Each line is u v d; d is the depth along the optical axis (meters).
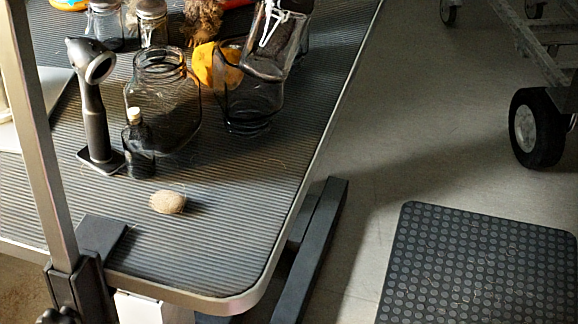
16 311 1.814
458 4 2.787
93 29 1.247
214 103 1.100
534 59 2.316
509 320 1.839
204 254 0.882
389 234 2.065
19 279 1.892
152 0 1.139
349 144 2.346
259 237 0.906
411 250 2.011
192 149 1.022
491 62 2.730
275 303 1.875
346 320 1.842
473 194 2.195
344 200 2.110
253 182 0.977
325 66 1.181
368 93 2.551
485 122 2.456
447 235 2.056
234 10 1.303
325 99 1.116
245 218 0.929
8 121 1.041
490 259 1.993
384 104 2.508
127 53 1.193
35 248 0.880
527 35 2.364
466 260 1.989
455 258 1.993
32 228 0.901
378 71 2.652
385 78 2.621
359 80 2.606
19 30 0.614
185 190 0.962
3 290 1.862
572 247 2.032
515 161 2.314
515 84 2.630
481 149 2.351
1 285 1.873
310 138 1.048
